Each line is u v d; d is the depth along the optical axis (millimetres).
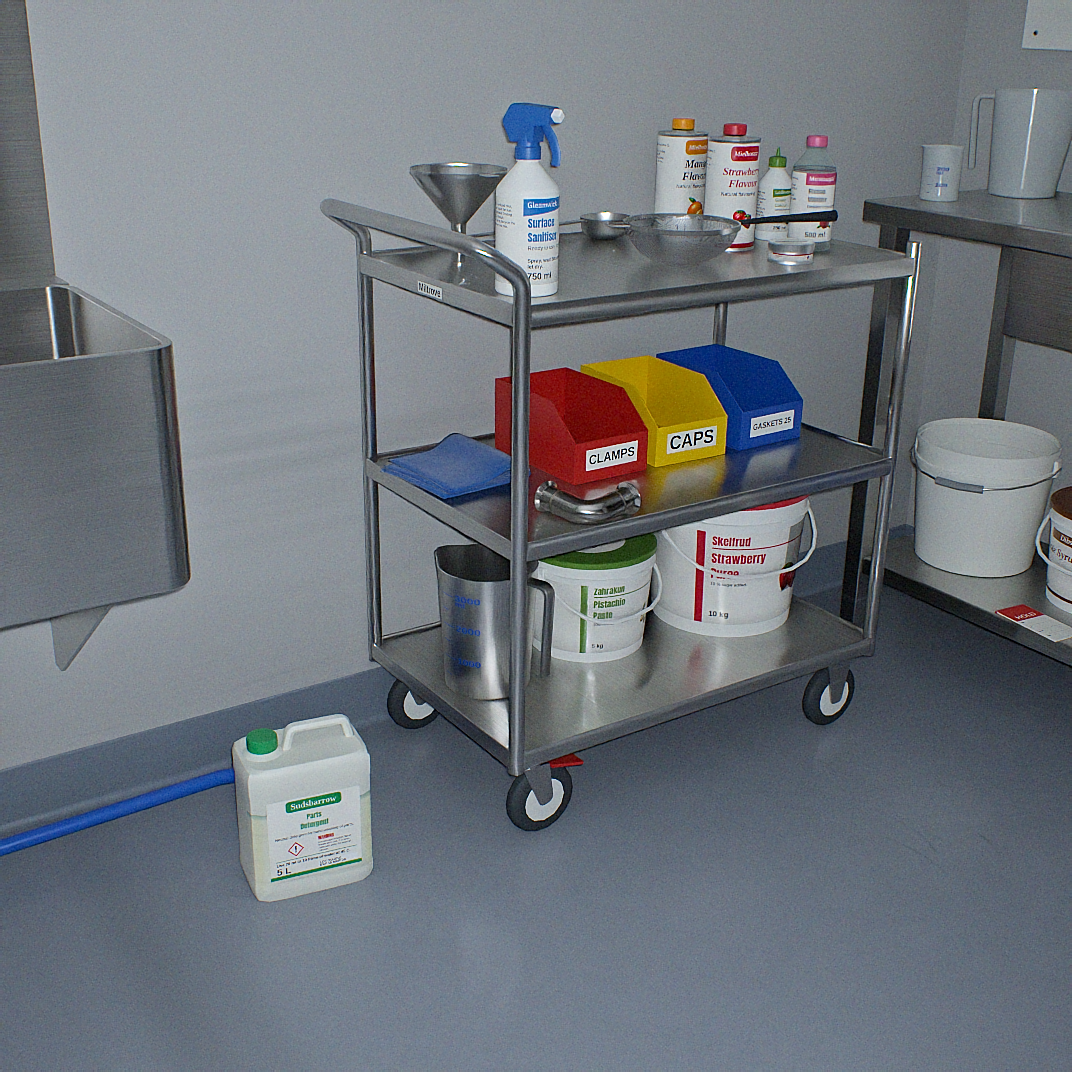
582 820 2229
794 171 2278
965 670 2755
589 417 2387
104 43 1903
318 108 2106
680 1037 1766
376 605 2395
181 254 2056
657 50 2424
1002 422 2809
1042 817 2259
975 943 1953
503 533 2007
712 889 2061
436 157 2245
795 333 2833
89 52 1896
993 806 2288
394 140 2194
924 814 2262
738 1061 1728
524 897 2036
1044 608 2553
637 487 2206
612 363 2470
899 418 2328
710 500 2136
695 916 2000
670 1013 1807
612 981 1864
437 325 2345
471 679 2230
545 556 1983
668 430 2291
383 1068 1706
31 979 1849
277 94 2063
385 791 2301
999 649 2848
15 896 2018
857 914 2011
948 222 2406
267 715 2391
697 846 2166
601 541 2035
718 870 2107
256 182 2087
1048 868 2126
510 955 1912
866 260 2234
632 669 2357
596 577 2308
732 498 2162
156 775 2303
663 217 2230
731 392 2593
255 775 1939
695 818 2240
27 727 2151
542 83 2314
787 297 2788
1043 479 2599
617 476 2255
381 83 2151
